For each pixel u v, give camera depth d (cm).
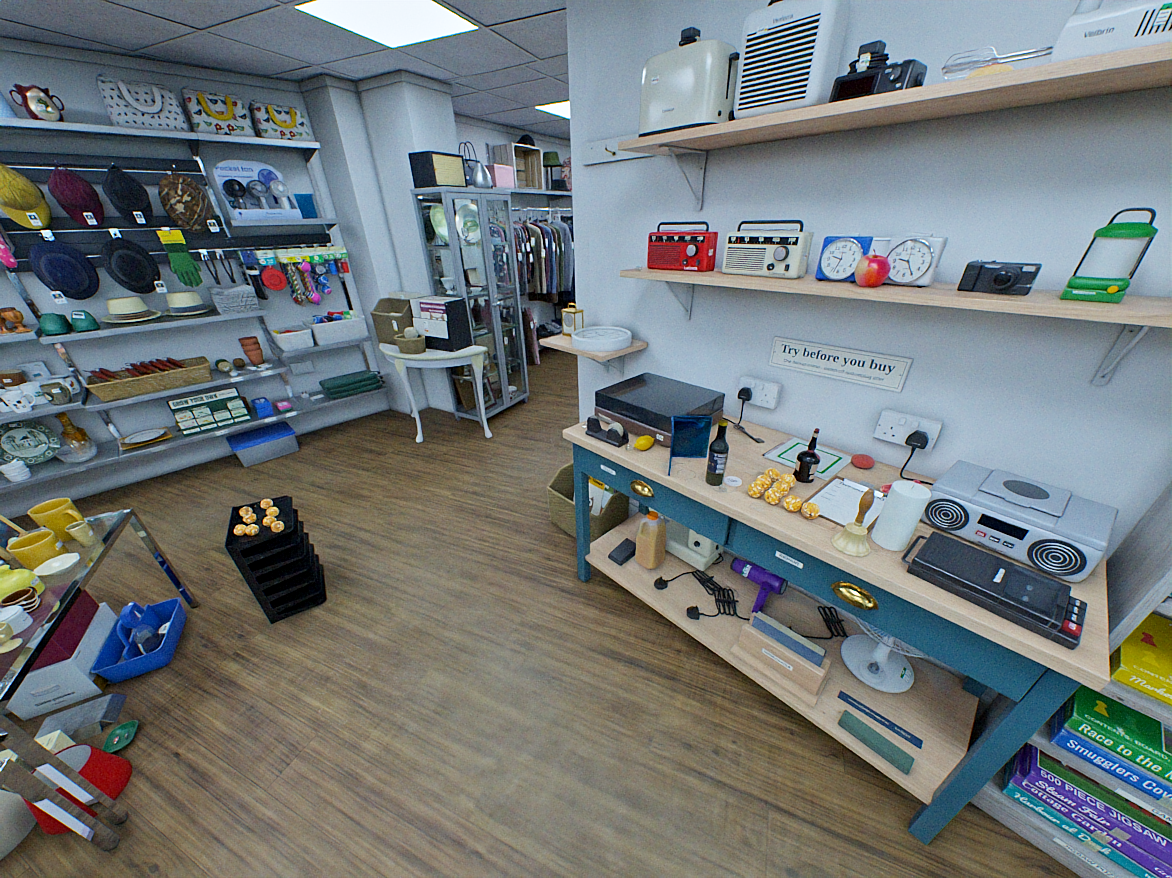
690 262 139.5
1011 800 113.3
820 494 118.0
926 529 104.6
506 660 163.9
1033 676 80.5
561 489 237.0
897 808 120.4
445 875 110.4
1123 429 94.8
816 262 126.2
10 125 189.8
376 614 184.7
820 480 124.8
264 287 298.3
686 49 111.7
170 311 261.2
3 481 229.3
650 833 116.9
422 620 181.3
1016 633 78.5
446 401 376.8
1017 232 95.6
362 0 176.2
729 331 154.0
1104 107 81.8
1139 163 81.3
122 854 115.6
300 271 302.4
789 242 115.8
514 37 217.1
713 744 136.1
